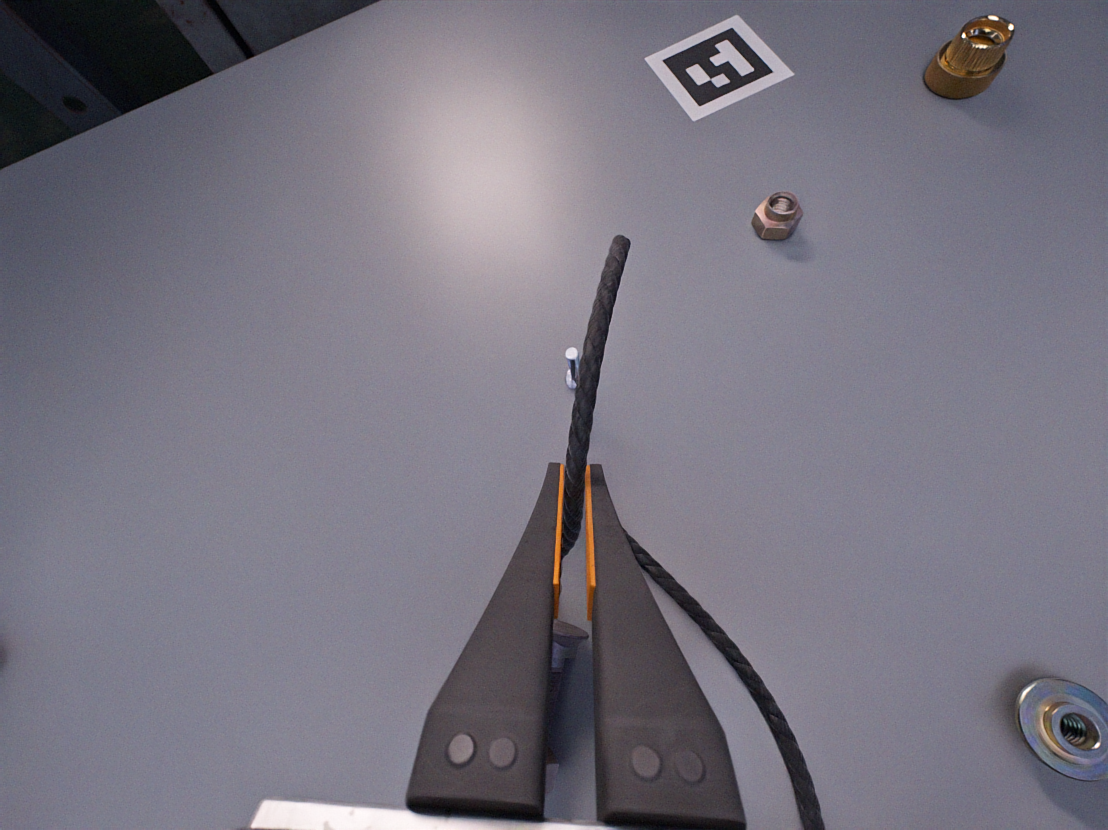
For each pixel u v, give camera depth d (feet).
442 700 0.255
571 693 0.592
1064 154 0.707
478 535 0.676
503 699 0.255
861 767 0.521
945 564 0.568
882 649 0.552
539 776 0.228
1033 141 0.722
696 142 0.831
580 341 0.746
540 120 0.912
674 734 0.240
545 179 0.863
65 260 1.020
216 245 0.955
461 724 0.244
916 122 0.768
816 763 0.529
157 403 0.852
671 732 0.241
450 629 0.642
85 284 0.985
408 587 0.670
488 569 0.658
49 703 0.707
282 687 0.656
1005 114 0.745
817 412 0.650
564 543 0.504
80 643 0.729
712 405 0.678
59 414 0.884
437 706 0.253
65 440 0.862
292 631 0.678
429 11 1.078
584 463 0.432
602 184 0.837
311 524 0.726
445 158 0.923
